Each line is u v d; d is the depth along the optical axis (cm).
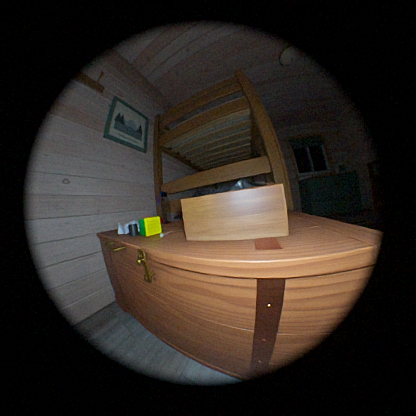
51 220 26.0
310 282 8.5
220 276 13.9
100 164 51.4
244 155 150.5
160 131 97.4
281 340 8.9
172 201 85.5
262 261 10.5
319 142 163.2
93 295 34.3
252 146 118.2
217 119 74.7
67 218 32.9
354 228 9.0
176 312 18.5
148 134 91.9
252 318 11.4
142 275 23.4
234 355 12.2
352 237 7.7
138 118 78.5
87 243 40.2
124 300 34.3
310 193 150.2
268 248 12.9
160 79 89.5
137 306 28.2
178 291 17.7
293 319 8.7
